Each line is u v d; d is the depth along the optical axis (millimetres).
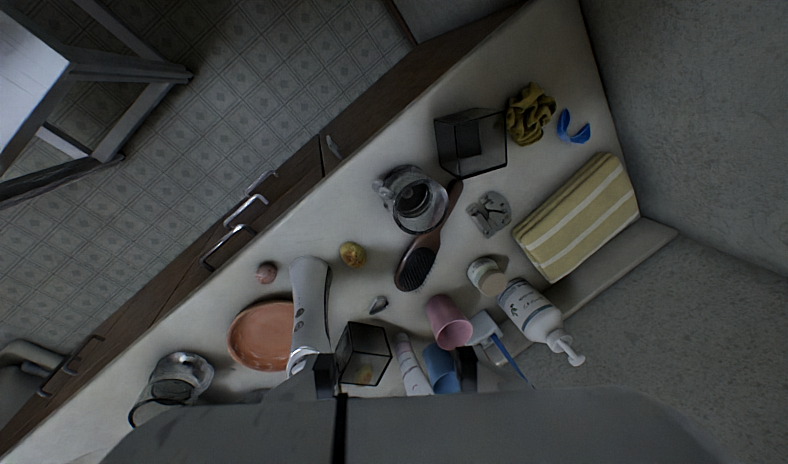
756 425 388
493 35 434
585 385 527
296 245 486
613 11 411
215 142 1084
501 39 433
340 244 505
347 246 495
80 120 965
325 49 1049
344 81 1105
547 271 597
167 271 996
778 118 338
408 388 533
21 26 446
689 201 524
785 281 462
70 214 1065
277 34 998
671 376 468
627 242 634
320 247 498
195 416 112
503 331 669
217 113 1049
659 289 557
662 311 531
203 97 1020
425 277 556
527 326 553
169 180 1098
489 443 95
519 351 626
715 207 487
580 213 543
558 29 447
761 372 416
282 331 536
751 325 452
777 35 294
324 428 104
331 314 560
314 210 469
